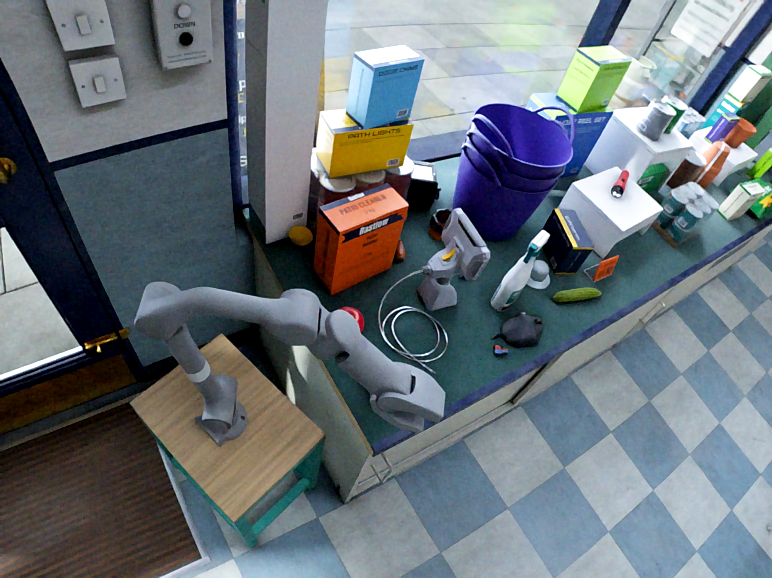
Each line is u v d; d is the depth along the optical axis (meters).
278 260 1.275
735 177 2.166
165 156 0.973
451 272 1.166
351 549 1.434
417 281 1.324
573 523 1.606
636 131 1.611
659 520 1.662
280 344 1.486
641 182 1.720
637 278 1.523
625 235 1.490
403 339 1.207
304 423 1.120
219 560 1.333
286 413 1.126
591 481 1.715
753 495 1.794
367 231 1.115
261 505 1.459
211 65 0.864
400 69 1.029
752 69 2.007
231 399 0.987
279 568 1.358
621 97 2.637
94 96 0.759
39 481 1.328
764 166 2.110
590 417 1.879
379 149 1.195
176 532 1.348
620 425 1.883
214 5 0.769
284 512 1.461
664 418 1.944
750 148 2.302
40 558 1.210
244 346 1.774
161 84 0.837
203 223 1.195
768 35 2.132
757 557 1.633
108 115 0.822
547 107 1.321
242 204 1.352
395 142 1.199
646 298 1.475
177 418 1.061
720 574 1.569
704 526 1.675
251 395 1.134
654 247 1.645
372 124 1.120
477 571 1.458
